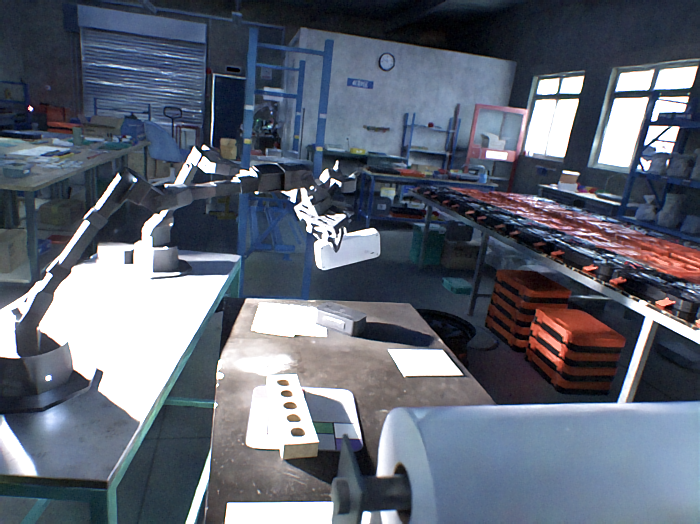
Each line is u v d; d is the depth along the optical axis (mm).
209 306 1302
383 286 4208
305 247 3403
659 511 328
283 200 4802
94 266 1496
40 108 11050
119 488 1722
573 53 7673
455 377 1140
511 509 304
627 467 333
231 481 743
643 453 342
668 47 5950
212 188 911
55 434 755
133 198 823
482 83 9242
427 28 12132
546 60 8349
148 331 1123
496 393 2666
